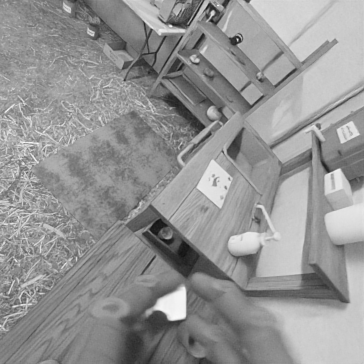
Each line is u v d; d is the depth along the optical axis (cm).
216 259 67.4
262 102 146.6
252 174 126.4
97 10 211.1
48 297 35.7
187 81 203.1
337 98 151.7
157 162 171.8
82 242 112.5
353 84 139.8
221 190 83.0
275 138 207.7
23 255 91.5
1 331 76.4
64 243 106.1
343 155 68.8
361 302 45.6
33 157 114.3
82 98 154.4
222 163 92.2
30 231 97.9
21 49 138.9
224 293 12.2
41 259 95.6
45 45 153.8
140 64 215.7
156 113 198.1
